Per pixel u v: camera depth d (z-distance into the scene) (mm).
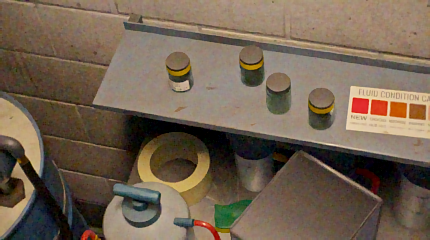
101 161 2321
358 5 1475
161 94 1562
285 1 1524
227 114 1517
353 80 1541
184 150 1927
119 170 2339
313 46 1611
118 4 1671
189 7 1615
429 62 1557
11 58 1972
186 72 1514
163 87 1572
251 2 1550
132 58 1627
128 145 2190
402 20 1476
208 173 1855
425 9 1436
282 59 1590
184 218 1562
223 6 1583
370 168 1889
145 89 1573
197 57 1613
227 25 1630
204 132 1959
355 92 1520
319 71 1562
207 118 1516
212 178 1920
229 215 1825
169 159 1961
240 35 1646
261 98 1534
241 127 1496
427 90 1511
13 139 1576
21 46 1913
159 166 1952
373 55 1584
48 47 1884
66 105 2096
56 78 1994
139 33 1669
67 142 2278
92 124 2145
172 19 1663
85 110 2091
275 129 1486
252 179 1828
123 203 1558
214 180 1917
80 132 2204
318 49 1565
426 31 1483
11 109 1962
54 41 1855
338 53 1555
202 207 1874
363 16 1496
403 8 1449
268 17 1574
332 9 1503
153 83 1581
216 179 1918
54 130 2237
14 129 1923
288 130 1482
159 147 1897
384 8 1462
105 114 2079
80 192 2553
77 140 2255
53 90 2048
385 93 1512
